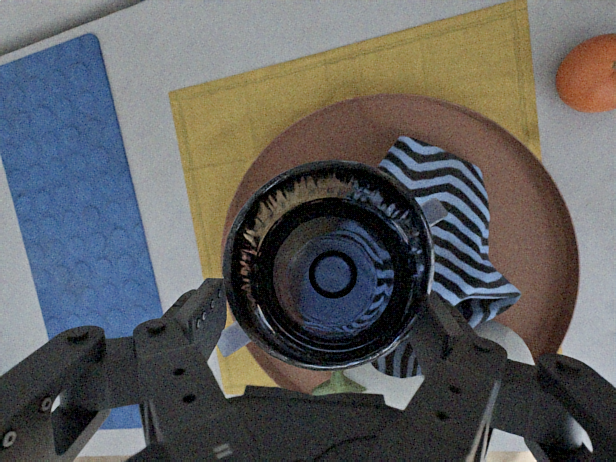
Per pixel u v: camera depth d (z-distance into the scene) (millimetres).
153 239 394
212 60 353
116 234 400
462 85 302
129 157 389
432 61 305
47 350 90
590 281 297
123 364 96
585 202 291
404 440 57
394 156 282
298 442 67
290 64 334
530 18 285
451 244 278
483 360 93
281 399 78
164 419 63
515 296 285
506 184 301
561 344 289
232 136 356
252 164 334
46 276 431
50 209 418
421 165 284
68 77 390
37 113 406
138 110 379
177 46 360
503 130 283
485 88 298
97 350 95
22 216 429
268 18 335
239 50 345
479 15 293
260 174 352
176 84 365
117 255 403
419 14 304
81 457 1473
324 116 330
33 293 444
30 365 85
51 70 394
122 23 371
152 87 372
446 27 299
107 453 446
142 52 370
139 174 388
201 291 129
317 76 329
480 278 263
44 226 423
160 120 374
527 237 302
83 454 456
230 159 360
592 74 250
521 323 311
